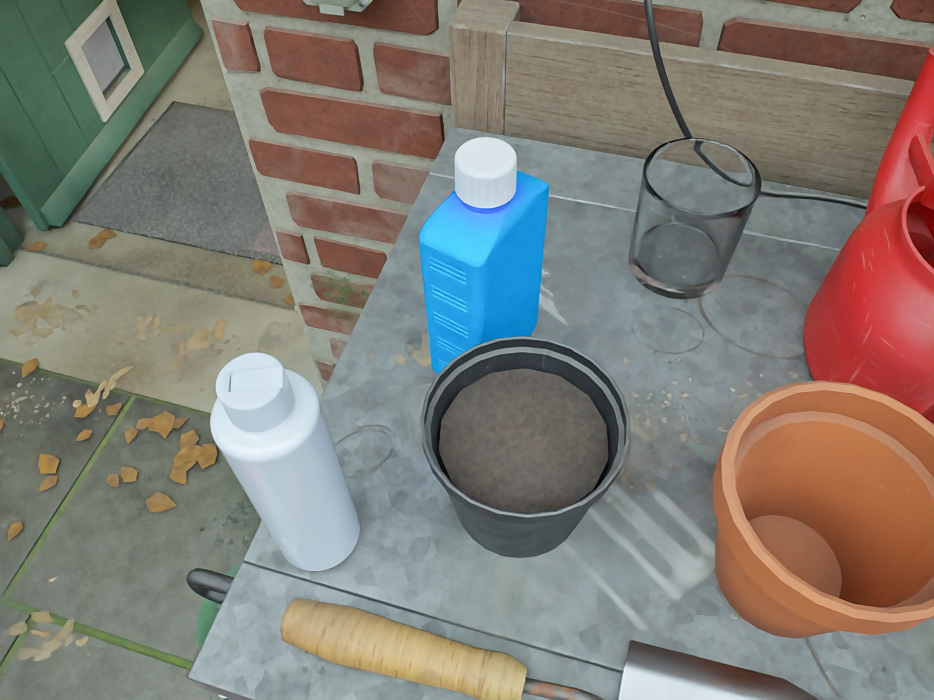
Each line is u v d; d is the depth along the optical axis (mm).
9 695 1194
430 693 401
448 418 417
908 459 380
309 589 436
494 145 398
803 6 581
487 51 619
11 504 1395
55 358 1596
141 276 1733
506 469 396
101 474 1431
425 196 633
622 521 458
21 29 1626
